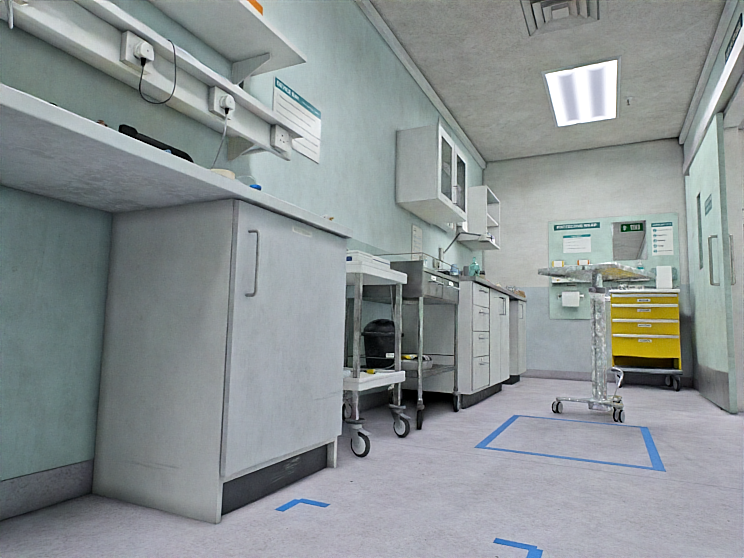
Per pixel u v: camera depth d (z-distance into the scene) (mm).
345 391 2736
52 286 1391
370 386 2067
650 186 5417
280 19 2407
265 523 1278
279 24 2398
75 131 910
